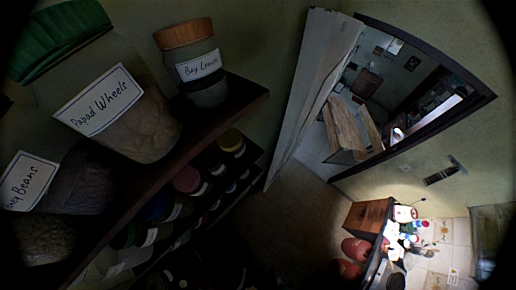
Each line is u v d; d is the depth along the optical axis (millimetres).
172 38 81
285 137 320
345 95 3175
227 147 299
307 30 110
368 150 2167
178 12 113
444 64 234
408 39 297
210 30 100
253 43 261
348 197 1639
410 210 697
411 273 463
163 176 122
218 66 131
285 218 1615
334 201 1698
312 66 142
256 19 214
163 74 161
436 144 422
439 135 388
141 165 127
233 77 225
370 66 2516
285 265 1257
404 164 685
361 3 337
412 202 759
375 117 2712
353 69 2756
